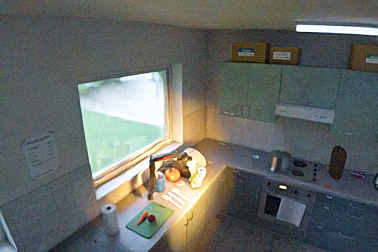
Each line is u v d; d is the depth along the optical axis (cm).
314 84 232.0
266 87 260.1
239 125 326.4
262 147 317.0
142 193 226.5
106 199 199.8
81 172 172.1
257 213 284.8
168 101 288.6
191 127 316.3
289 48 238.6
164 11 135.0
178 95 284.6
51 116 144.8
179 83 278.8
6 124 121.0
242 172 280.0
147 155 267.2
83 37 154.4
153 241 169.3
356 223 220.9
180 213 199.4
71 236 170.2
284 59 244.8
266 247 265.3
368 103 208.7
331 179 246.3
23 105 127.9
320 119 226.0
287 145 297.3
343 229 230.2
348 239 229.6
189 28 269.2
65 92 150.7
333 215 232.8
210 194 264.6
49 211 152.4
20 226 134.6
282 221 264.1
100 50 168.8
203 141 349.6
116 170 227.3
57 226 159.5
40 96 136.2
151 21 192.2
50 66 138.2
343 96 219.9
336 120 229.6
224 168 280.1
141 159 258.8
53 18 133.3
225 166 282.2
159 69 261.1
